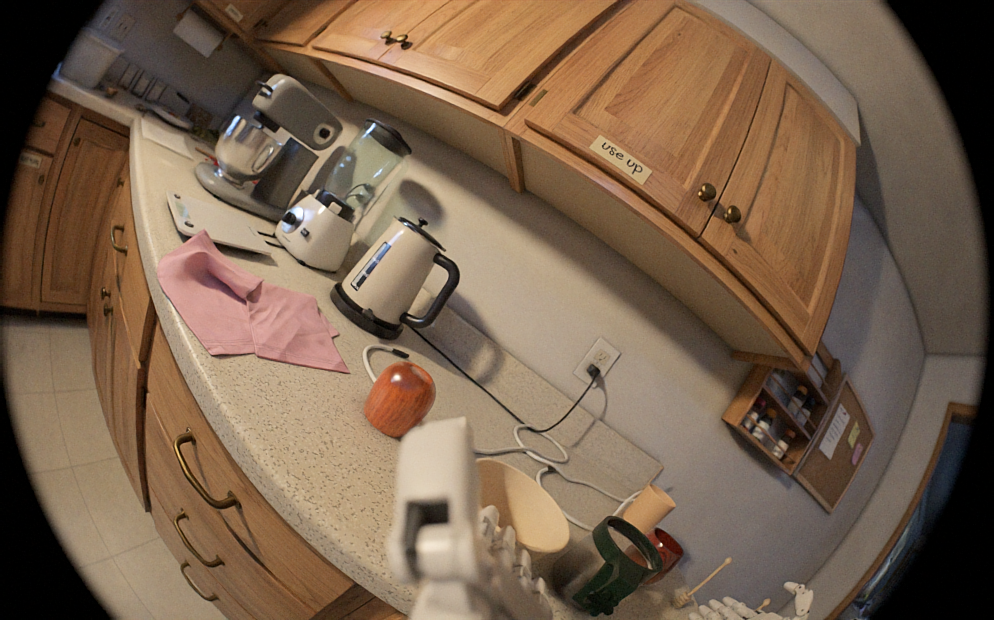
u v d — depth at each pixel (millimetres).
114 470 295
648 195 447
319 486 197
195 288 256
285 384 275
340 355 416
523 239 799
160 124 498
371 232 862
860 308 598
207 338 221
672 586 296
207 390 185
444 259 613
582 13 479
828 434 587
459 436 76
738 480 661
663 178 442
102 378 318
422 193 846
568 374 764
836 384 551
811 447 593
